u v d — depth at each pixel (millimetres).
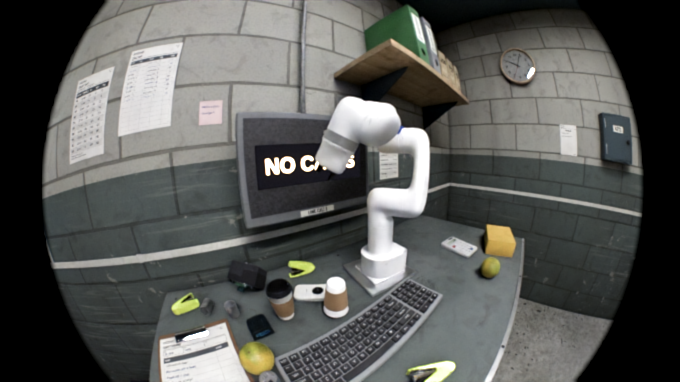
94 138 153
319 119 529
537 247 759
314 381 194
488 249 546
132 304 239
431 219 1016
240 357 194
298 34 523
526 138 796
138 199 297
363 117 316
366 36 683
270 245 580
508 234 542
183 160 385
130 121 247
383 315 353
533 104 683
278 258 601
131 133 258
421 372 198
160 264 342
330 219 712
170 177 364
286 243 616
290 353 252
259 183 446
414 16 481
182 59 311
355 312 395
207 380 141
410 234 844
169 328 223
